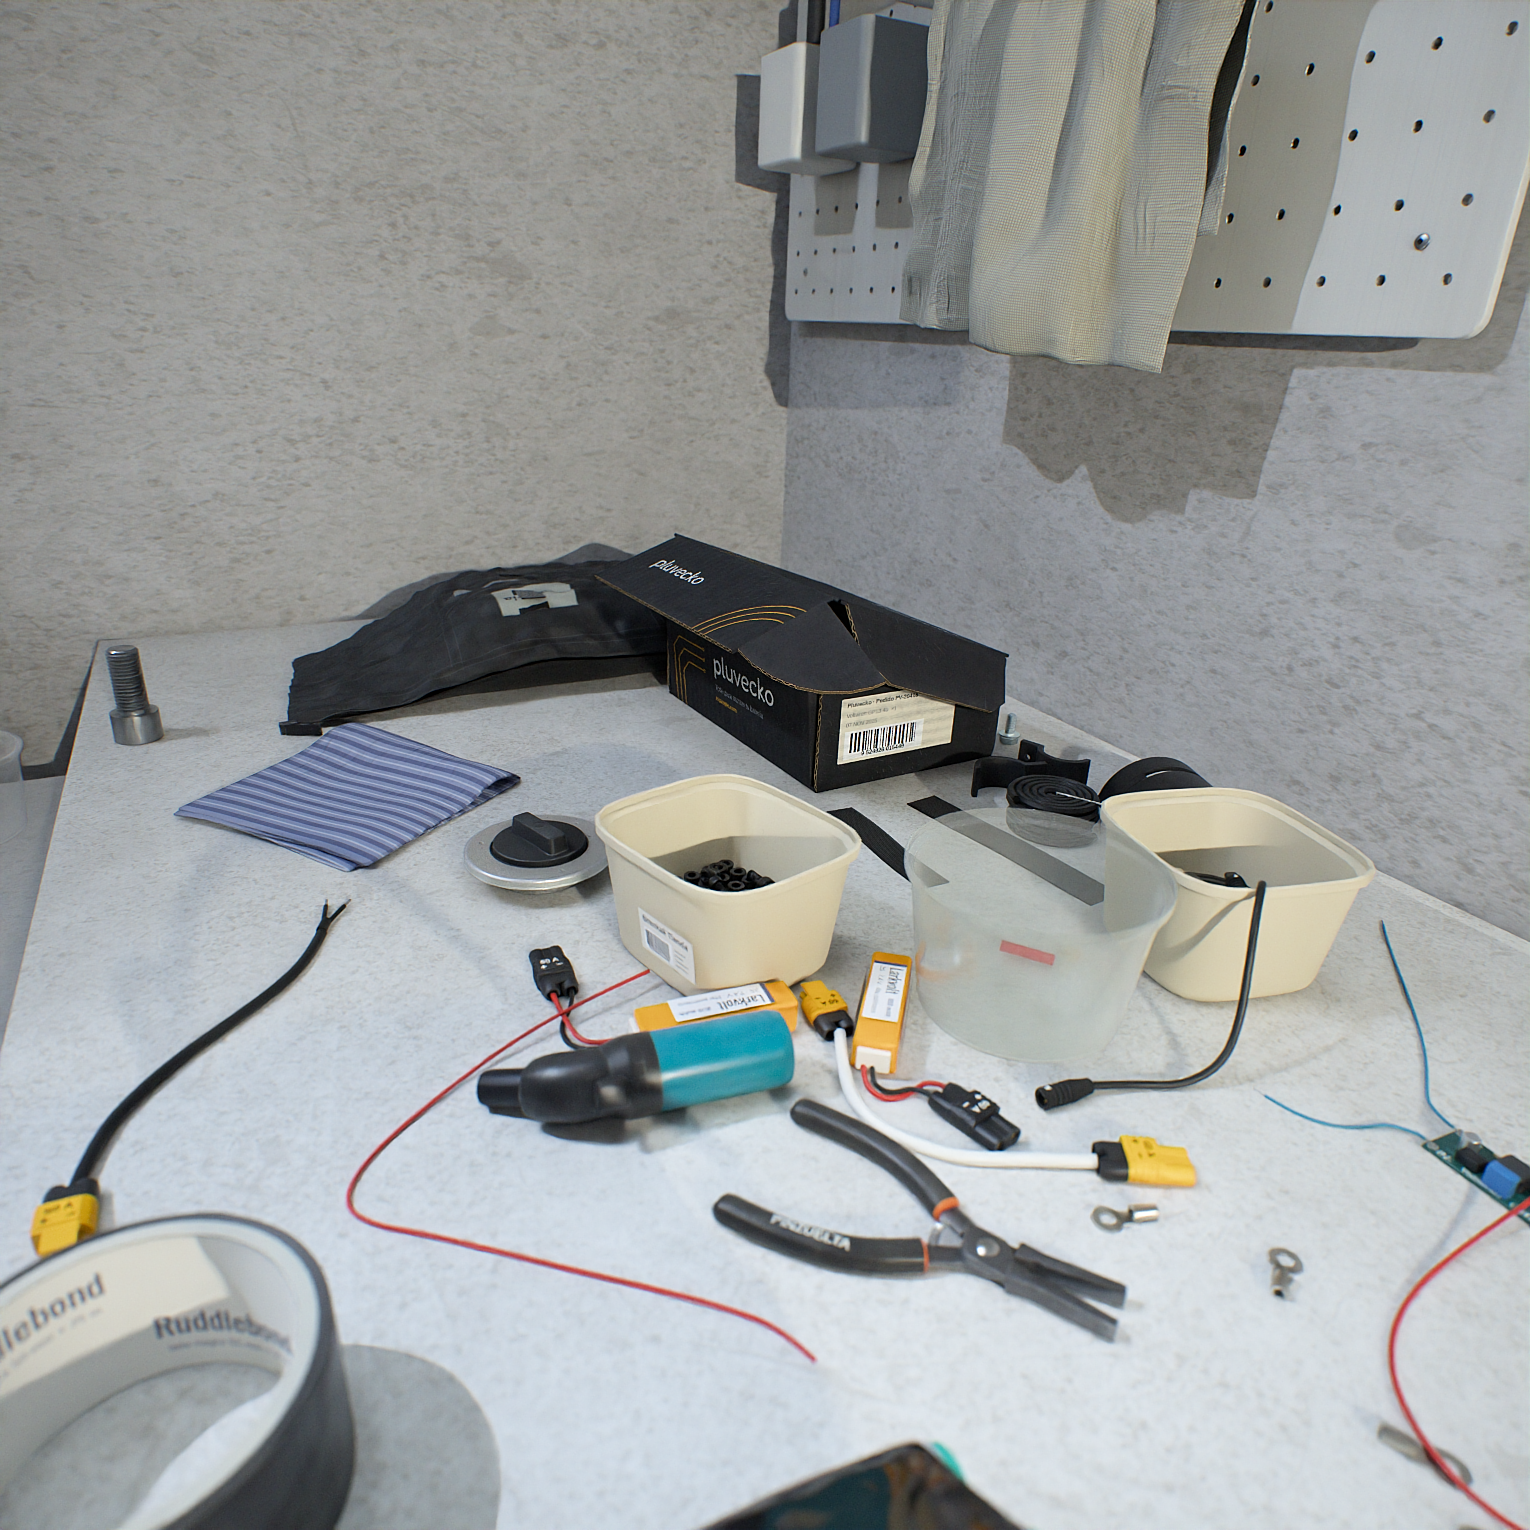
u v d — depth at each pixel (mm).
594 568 966
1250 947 431
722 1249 341
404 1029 439
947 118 717
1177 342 694
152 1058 414
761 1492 269
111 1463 268
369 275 926
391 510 1007
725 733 779
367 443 975
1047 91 613
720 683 766
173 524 924
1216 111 560
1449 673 569
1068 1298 319
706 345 1094
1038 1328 318
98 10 778
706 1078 389
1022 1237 351
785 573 762
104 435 877
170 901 524
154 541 922
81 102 793
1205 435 685
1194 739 730
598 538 1115
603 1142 383
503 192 952
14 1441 262
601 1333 310
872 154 865
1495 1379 308
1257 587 668
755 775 708
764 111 944
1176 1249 349
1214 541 691
